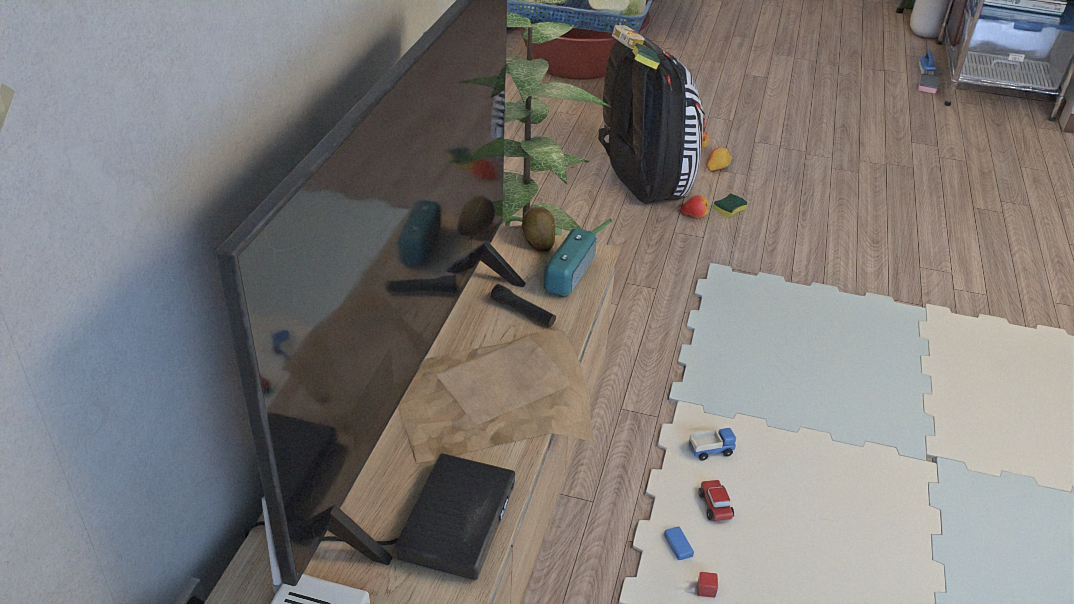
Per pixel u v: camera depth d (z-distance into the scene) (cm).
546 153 211.6
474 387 173.2
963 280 277.3
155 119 115.7
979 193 316.3
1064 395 238.5
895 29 425.8
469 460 154.9
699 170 321.6
